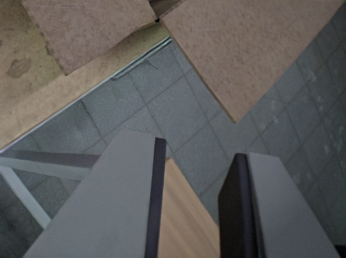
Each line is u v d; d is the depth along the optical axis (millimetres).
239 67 425
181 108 1670
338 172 2069
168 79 1665
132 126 1561
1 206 1303
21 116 485
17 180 1205
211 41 422
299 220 58
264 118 1866
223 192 74
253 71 430
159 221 58
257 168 69
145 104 1601
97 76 536
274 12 468
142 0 405
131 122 1562
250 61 433
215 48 421
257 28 451
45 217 1220
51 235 50
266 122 1868
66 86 516
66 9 348
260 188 64
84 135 1473
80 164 706
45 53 511
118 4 384
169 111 1643
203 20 426
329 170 2034
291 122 1946
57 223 52
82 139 1467
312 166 1974
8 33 495
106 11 373
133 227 54
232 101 409
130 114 1566
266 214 59
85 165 689
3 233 1288
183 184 542
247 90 420
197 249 535
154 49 685
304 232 56
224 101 406
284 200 62
